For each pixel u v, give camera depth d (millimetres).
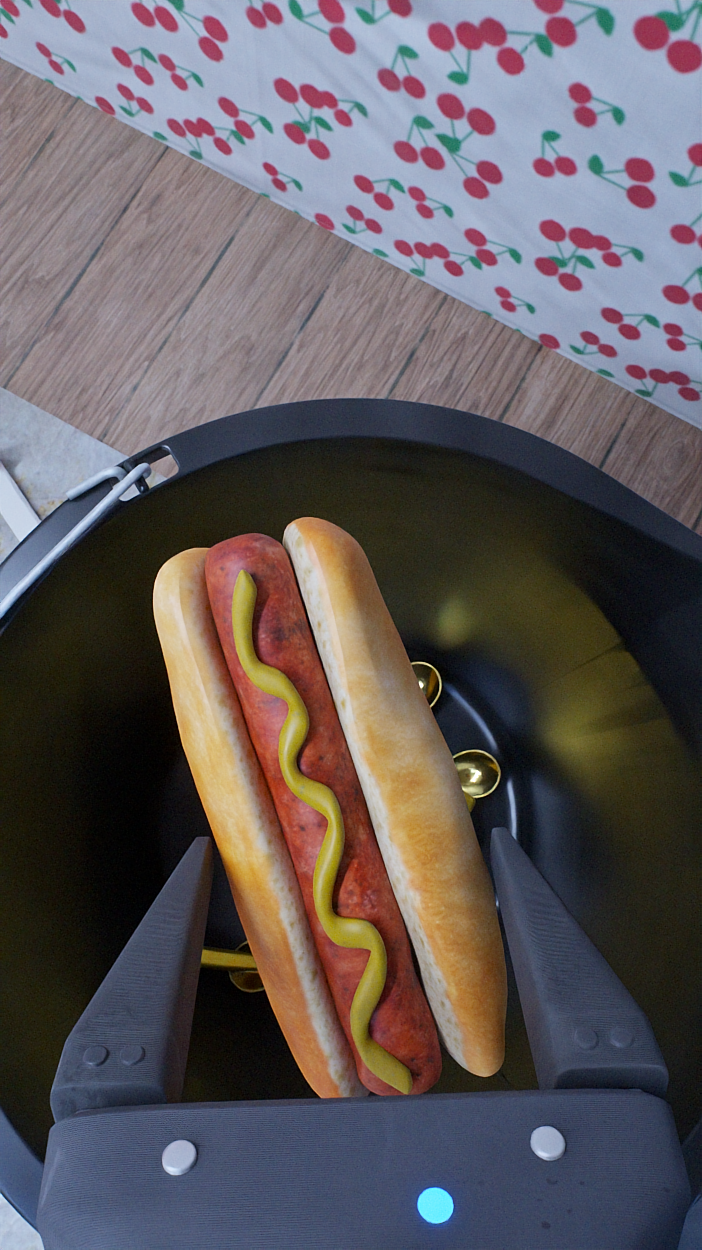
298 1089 454
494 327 661
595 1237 141
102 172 665
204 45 556
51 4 593
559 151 491
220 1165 152
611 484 359
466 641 532
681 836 401
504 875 224
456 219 585
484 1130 157
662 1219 147
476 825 580
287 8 496
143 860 543
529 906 212
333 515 419
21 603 338
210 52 559
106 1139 156
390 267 665
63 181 662
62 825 430
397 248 645
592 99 451
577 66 438
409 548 449
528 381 655
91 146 668
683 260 517
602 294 579
